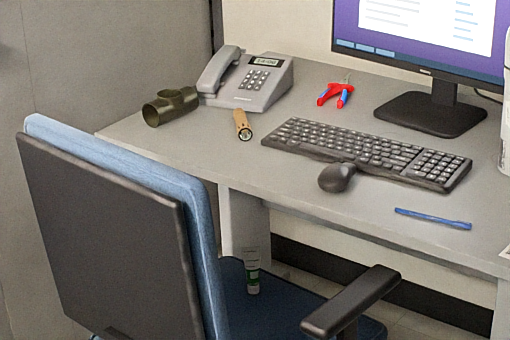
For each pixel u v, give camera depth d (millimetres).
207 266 1215
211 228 1193
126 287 1350
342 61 2291
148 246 1241
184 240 1179
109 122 2216
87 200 1306
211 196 2738
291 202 1623
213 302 1250
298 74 2212
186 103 1963
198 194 1157
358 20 1948
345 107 2003
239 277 1843
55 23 1961
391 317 2453
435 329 2390
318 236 2601
